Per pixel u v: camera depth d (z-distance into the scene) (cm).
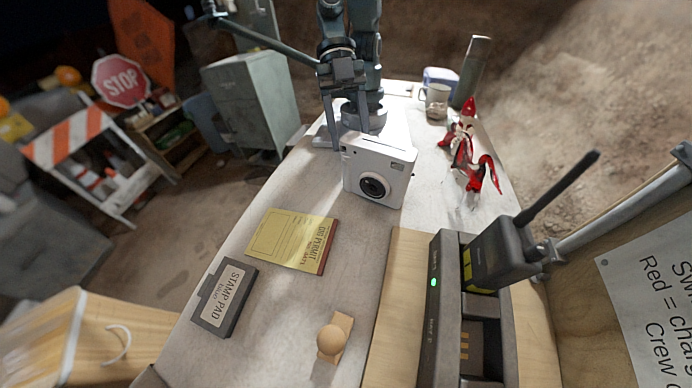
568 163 58.2
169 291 88.9
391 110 57.0
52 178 124.2
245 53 112.9
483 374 14.8
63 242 68.3
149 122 116.9
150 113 117.1
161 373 16.5
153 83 399.1
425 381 14.2
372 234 30.5
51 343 21.8
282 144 138.3
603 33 40.6
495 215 31.7
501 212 32.1
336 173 40.4
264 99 105.6
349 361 19.2
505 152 96.3
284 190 37.8
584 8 46.2
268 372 18.2
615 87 38.4
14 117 41.6
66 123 69.8
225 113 115.7
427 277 23.8
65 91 118.2
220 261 27.8
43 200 60.7
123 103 108.3
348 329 20.3
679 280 6.2
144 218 126.7
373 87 41.2
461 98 58.1
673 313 6.0
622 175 36.6
